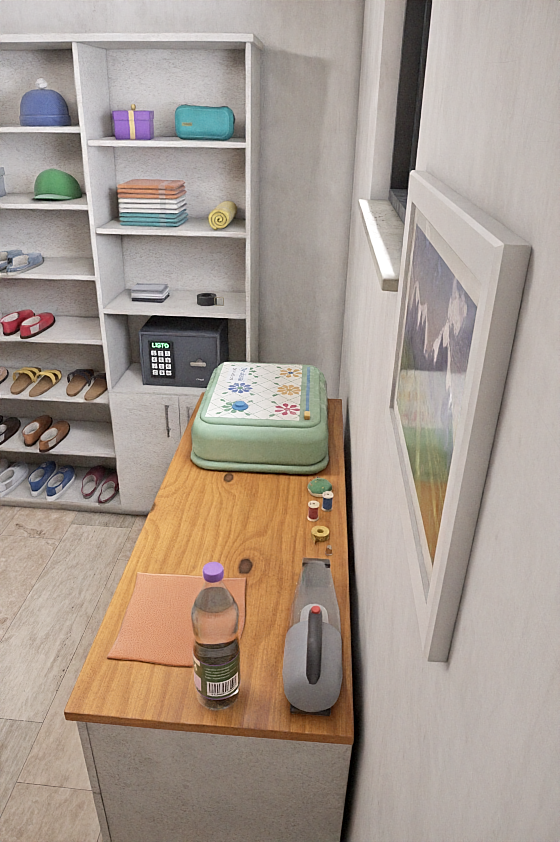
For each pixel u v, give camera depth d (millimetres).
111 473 3168
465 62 519
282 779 1113
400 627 724
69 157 2586
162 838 1237
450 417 468
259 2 2305
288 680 1031
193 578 1355
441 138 618
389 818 714
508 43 393
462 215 432
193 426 1750
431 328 565
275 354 2954
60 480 3109
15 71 2447
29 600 2529
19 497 3028
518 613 327
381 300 1154
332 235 2683
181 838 1231
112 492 3059
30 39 2085
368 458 1256
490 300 353
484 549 399
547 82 319
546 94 320
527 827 292
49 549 2820
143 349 2687
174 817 1198
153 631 1218
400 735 677
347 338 2407
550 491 293
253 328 2661
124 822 1221
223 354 2774
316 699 1024
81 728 1094
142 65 2407
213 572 959
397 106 1438
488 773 359
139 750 1106
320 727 1039
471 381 383
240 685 1113
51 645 2322
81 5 2350
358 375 1679
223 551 1447
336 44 2351
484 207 440
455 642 459
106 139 2322
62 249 2768
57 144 2565
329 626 1114
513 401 356
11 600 2525
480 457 397
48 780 1849
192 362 2662
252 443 1708
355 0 2279
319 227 2672
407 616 680
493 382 373
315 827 1177
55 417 3168
